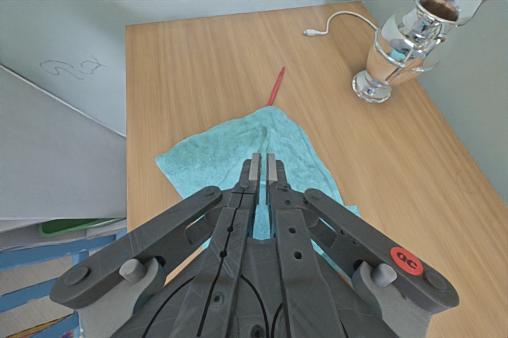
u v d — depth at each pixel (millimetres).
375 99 263
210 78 262
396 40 185
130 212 191
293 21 321
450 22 158
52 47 302
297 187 180
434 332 171
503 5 202
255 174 94
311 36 310
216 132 201
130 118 230
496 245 204
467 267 194
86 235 661
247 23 310
